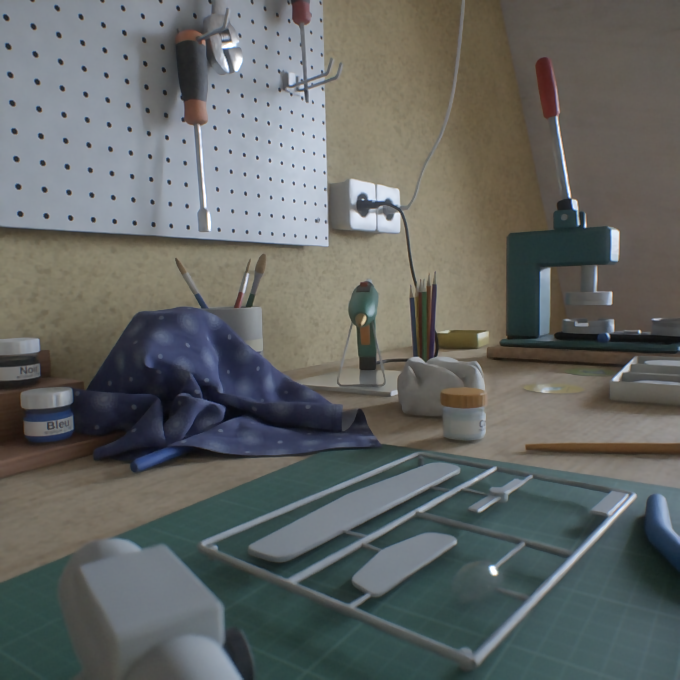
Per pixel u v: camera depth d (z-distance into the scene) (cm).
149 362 50.7
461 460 40.2
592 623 22.2
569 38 153.7
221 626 13.5
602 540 29.2
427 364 59.2
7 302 59.0
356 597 24.4
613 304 202.7
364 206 99.7
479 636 21.5
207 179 75.8
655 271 187.3
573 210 94.4
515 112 166.8
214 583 25.9
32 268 60.9
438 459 41.2
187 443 45.5
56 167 60.0
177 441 47.3
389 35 113.1
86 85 62.3
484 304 154.5
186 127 72.8
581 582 25.2
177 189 72.1
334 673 19.7
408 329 123.3
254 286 66.4
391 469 41.1
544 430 52.0
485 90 149.8
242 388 61.0
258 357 61.6
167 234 71.2
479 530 29.0
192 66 69.1
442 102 131.5
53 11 59.2
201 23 74.1
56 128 59.9
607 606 23.3
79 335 65.3
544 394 68.4
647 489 36.1
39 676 19.9
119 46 65.2
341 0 100.7
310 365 97.8
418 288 95.8
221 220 77.9
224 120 77.7
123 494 38.3
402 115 118.1
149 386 51.1
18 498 38.0
